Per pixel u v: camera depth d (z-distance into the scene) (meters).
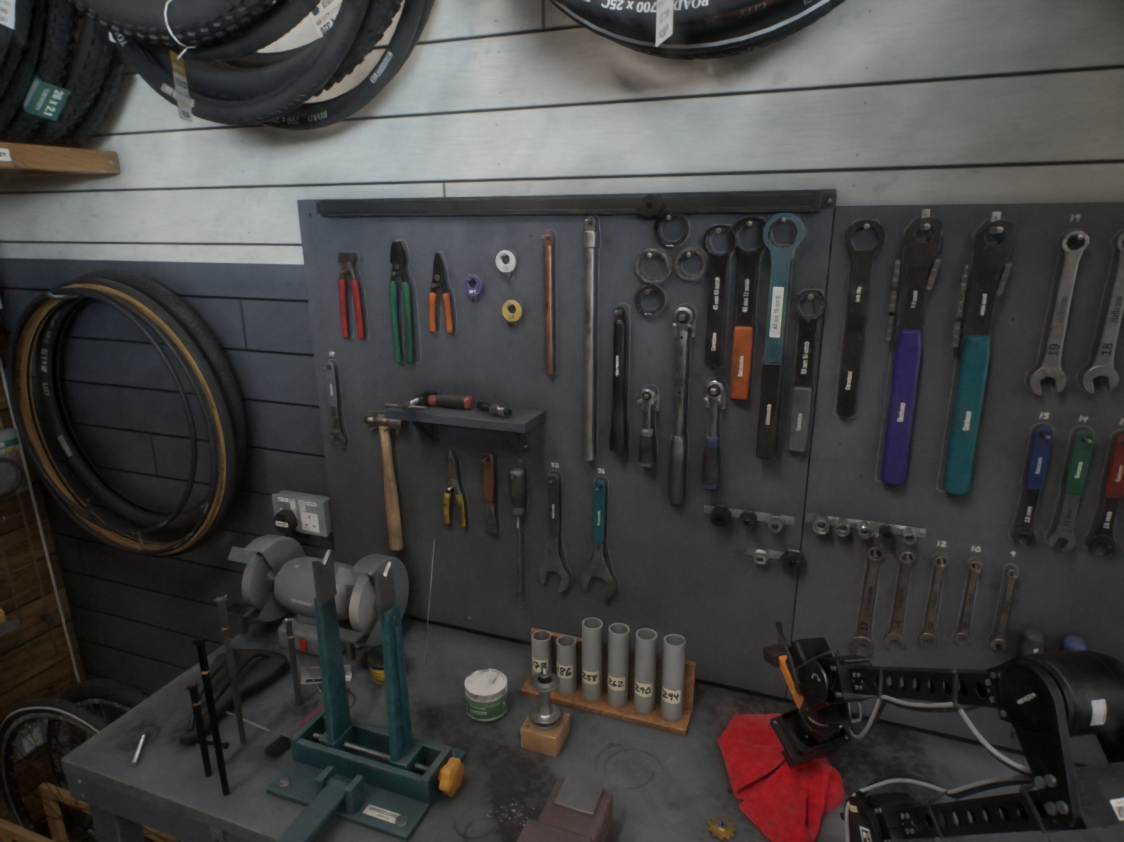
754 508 1.267
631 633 1.432
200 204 1.556
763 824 1.089
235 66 1.257
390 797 1.140
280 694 1.403
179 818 1.162
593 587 1.435
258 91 1.175
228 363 1.608
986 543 1.143
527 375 1.359
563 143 1.233
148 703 1.382
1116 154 0.967
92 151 1.544
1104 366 1.005
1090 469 1.063
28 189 1.732
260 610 1.567
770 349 1.147
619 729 1.299
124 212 1.642
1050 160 0.995
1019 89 0.986
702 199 1.142
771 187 1.133
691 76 1.131
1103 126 0.964
